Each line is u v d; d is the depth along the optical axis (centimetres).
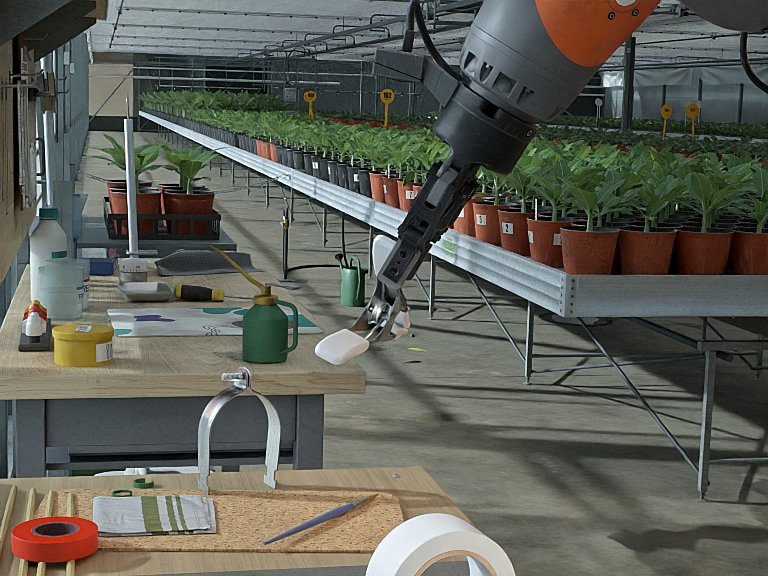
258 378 207.9
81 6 261.2
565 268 423.2
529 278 447.3
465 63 105.7
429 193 104.3
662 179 470.1
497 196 520.5
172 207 360.6
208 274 320.7
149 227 359.6
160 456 218.1
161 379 204.7
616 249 436.1
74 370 204.8
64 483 155.6
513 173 491.5
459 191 107.9
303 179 936.7
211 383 206.4
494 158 106.0
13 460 438.6
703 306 422.8
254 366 212.0
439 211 104.2
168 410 211.5
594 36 101.8
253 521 142.7
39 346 218.9
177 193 358.6
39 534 129.4
